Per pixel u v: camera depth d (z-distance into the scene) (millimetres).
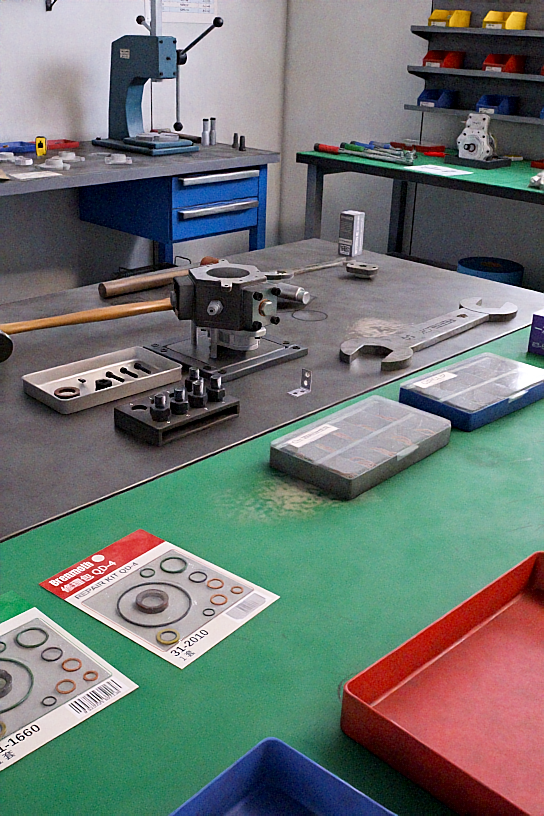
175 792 599
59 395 1195
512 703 687
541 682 710
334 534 913
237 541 895
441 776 589
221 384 1278
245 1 4149
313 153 3599
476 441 1130
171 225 3355
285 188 4674
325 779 571
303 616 785
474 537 916
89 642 742
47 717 658
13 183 2780
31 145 3397
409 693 694
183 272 1747
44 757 623
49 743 636
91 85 3694
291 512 951
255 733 652
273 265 1912
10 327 1388
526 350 1459
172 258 4195
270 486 1003
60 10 3488
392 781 614
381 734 623
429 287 1792
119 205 3543
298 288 1636
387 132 4136
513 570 793
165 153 3427
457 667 724
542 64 3508
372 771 622
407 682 706
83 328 1487
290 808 587
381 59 4051
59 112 3624
